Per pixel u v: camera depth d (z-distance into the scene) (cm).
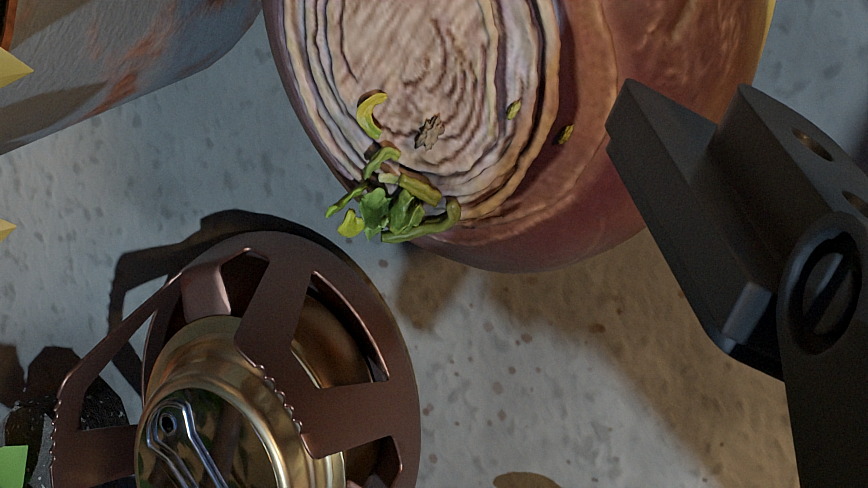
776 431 34.0
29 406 40.7
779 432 33.9
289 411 35.1
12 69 23.1
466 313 37.0
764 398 33.9
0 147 29.0
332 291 38.6
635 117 13.8
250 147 38.8
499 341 36.8
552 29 22.5
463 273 36.8
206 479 35.3
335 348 37.2
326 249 37.9
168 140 40.0
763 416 34.0
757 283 11.2
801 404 10.4
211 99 39.0
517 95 23.1
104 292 42.6
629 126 13.9
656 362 34.9
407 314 37.9
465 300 36.9
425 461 38.8
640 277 34.5
